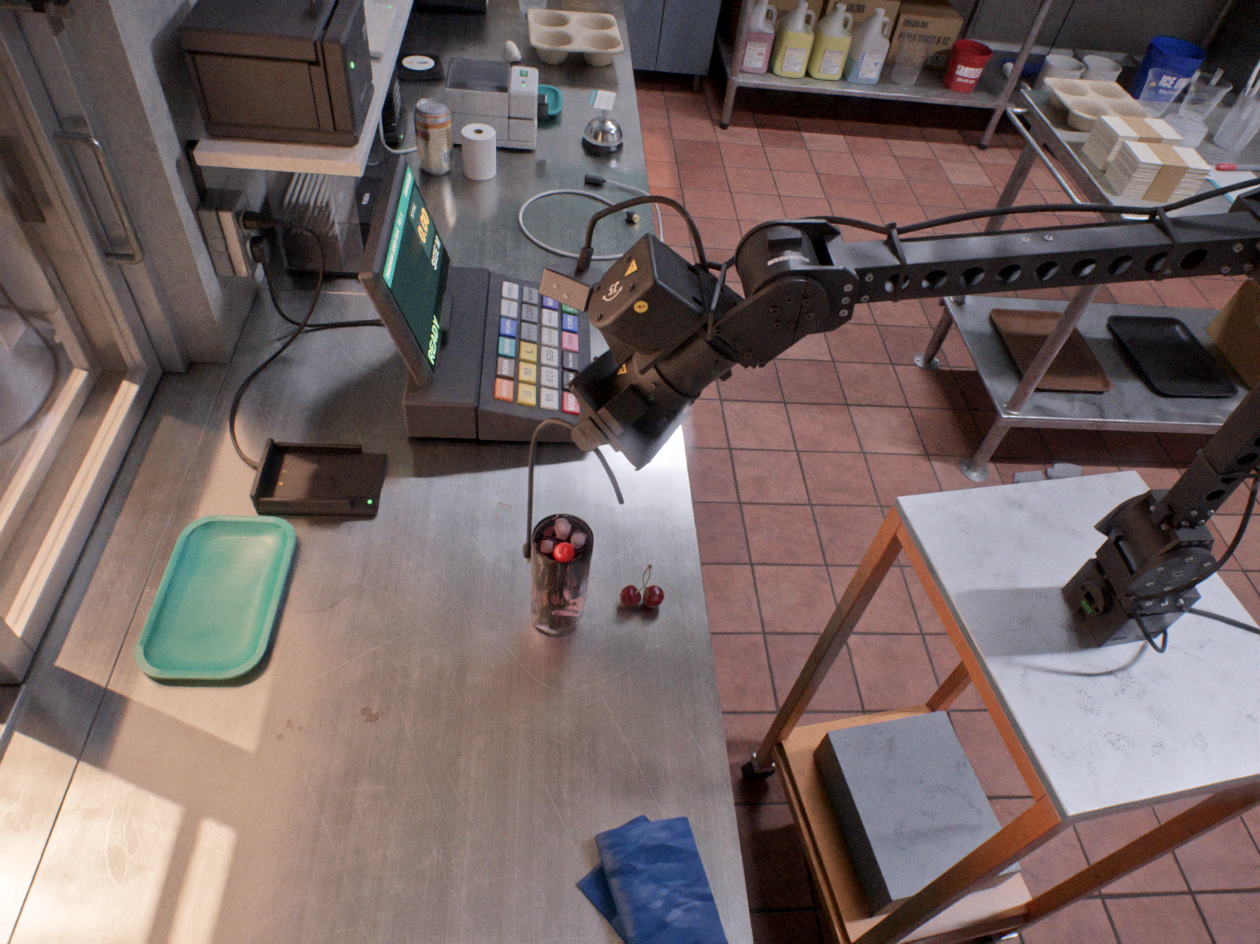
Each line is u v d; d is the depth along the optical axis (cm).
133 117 90.8
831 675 200.0
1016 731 91.6
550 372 116.5
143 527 98.1
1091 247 59.0
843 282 57.6
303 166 98.9
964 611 100.2
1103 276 60.7
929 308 304.6
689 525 107.6
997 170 382.7
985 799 150.4
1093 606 97.3
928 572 105.8
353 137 99.5
